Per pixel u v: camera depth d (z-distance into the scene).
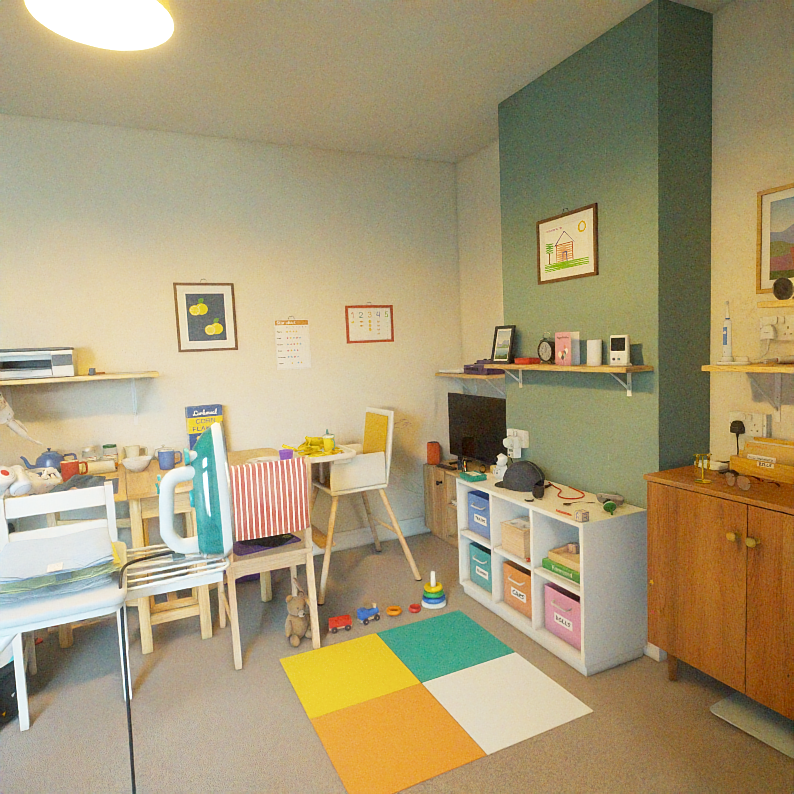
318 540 3.119
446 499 3.741
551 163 2.684
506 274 3.061
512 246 2.996
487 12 2.161
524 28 2.284
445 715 2.052
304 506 2.459
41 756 1.940
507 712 2.054
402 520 3.967
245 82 2.639
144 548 1.319
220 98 2.794
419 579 3.230
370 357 3.790
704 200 2.287
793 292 1.912
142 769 1.858
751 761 1.777
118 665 2.490
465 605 2.910
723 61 2.214
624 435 2.419
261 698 2.209
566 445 2.746
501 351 2.990
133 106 2.840
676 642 2.102
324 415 3.680
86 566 1.068
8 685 2.118
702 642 2.003
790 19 1.990
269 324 3.492
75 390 3.073
